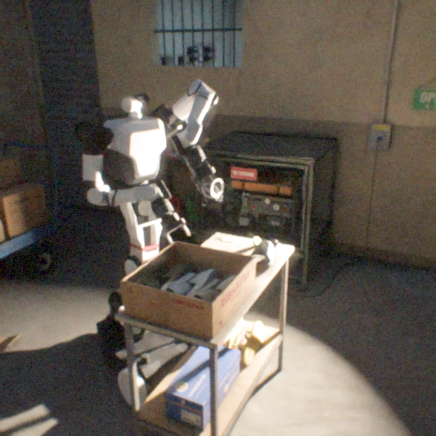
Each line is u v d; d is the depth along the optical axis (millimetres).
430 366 2671
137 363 2385
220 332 1699
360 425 2267
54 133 5100
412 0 3244
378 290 3477
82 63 4627
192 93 2181
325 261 3940
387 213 3782
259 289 1991
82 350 2834
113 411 2365
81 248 4238
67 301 3372
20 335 2988
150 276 1894
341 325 3055
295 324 3070
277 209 3569
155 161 2282
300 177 3713
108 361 2616
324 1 3488
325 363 2698
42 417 2336
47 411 2373
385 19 3350
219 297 1651
